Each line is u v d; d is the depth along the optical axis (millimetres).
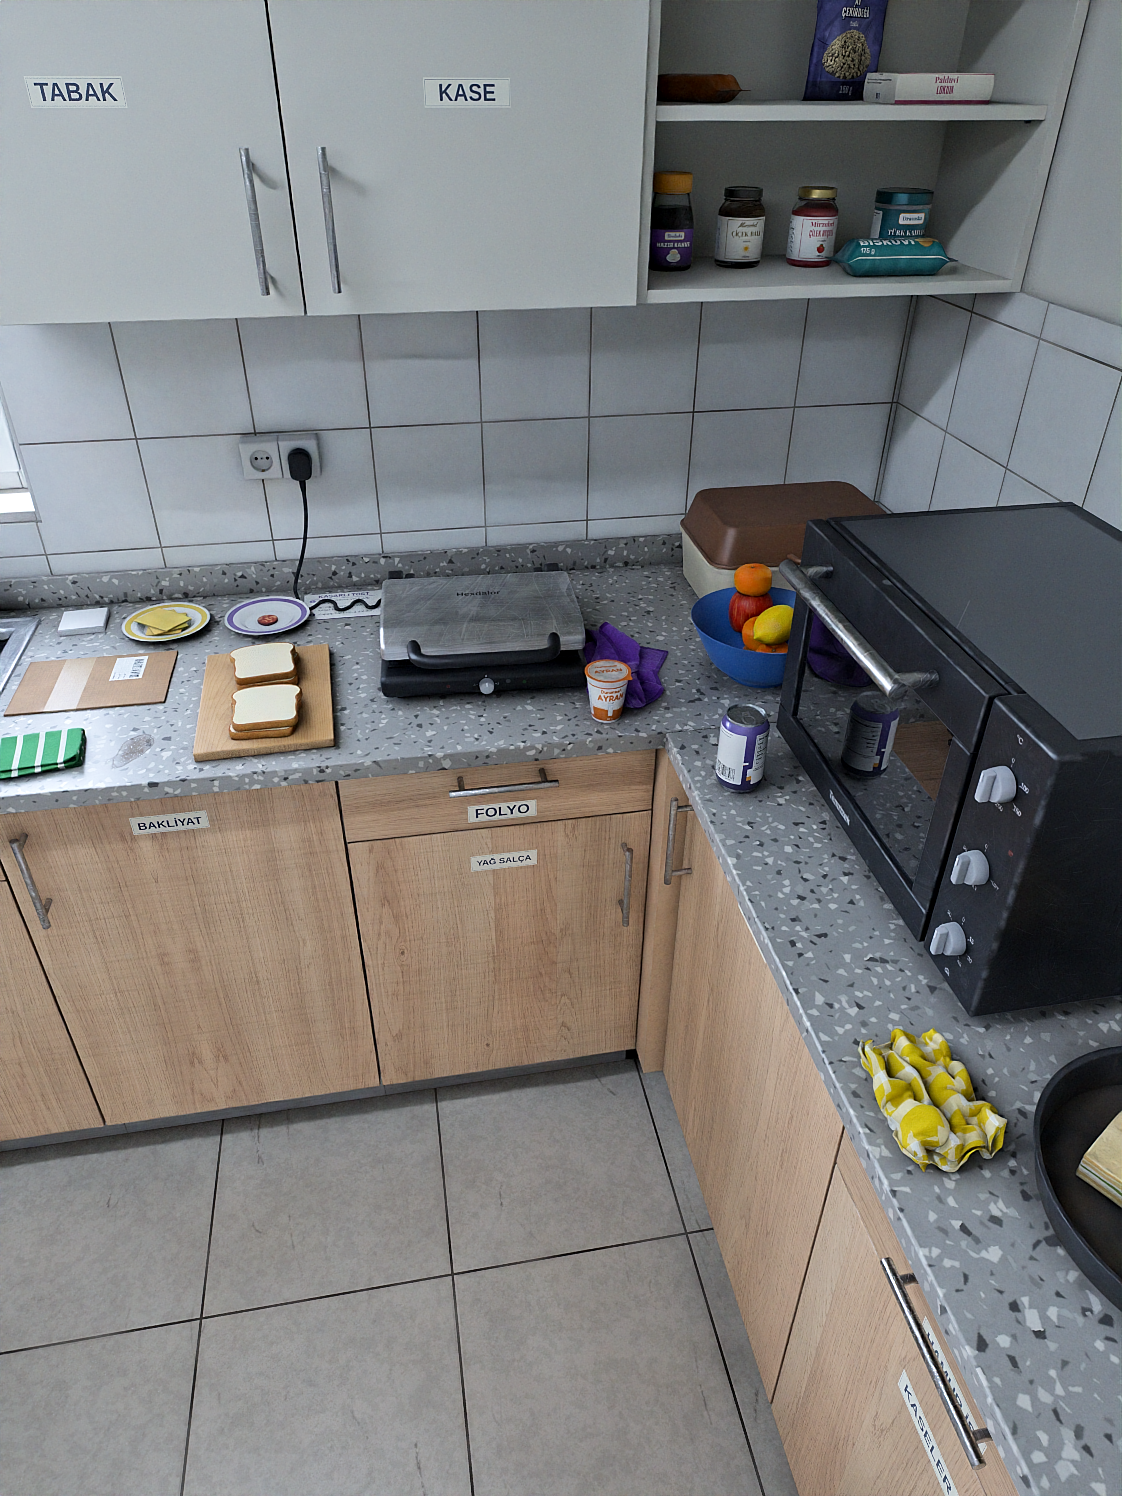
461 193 1336
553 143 1323
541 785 1536
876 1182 928
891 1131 955
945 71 1639
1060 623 1066
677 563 2045
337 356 1723
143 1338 1652
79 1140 1956
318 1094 1900
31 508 1791
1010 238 1548
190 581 1885
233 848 1551
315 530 1885
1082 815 903
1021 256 1535
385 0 1209
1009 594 1124
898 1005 1084
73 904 1555
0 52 1172
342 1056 1854
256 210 1269
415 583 1712
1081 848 928
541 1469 1501
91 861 1517
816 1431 1276
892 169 1707
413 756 1470
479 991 1824
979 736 975
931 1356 855
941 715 1032
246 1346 1643
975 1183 911
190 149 1256
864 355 1888
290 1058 1832
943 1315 824
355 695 1611
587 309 1754
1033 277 1535
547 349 1779
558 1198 1860
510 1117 2003
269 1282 1729
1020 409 1582
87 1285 1724
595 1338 1656
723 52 1569
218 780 1432
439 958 1760
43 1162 1916
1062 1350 793
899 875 1158
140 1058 1764
